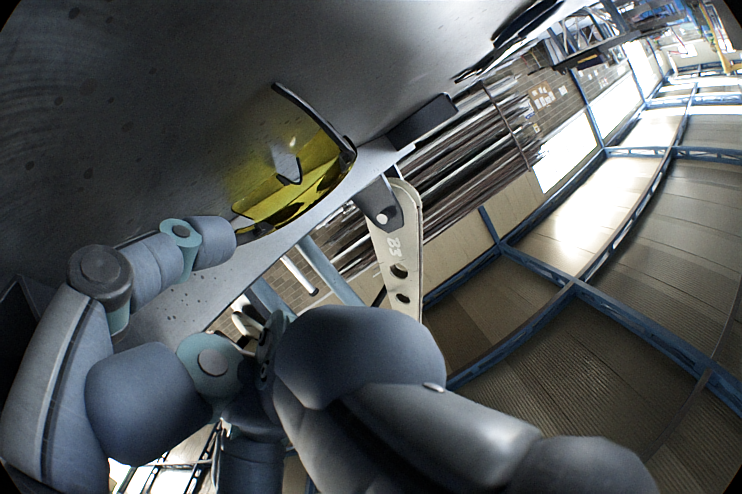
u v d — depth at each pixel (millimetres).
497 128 4783
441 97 469
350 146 175
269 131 132
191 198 125
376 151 533
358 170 464
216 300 225
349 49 96
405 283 717
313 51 80
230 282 242
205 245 58
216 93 64
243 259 262
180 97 51
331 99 150
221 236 65
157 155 65
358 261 5568
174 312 187
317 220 358
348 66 115
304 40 69
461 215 5397
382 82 179
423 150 4855
